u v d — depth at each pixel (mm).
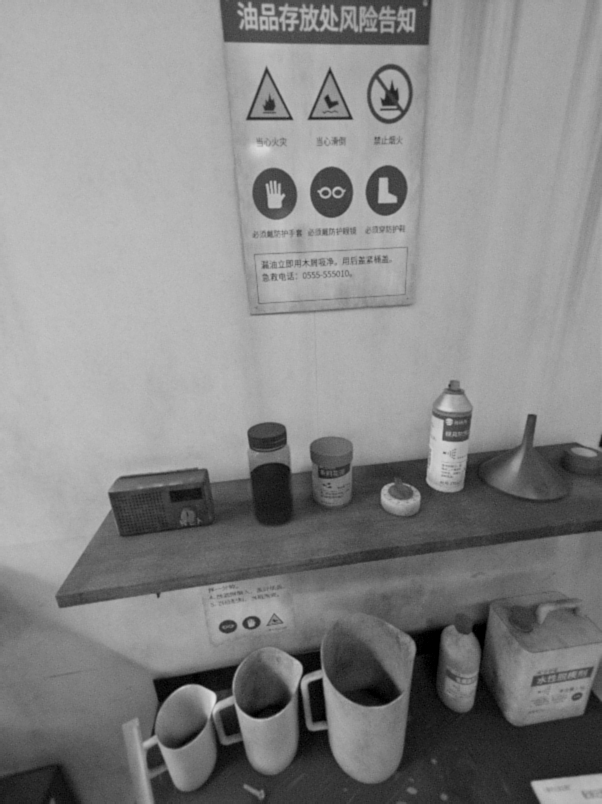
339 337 642
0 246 530
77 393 614
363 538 530
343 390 678
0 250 531
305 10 484
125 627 798
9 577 716
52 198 518
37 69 472
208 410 655
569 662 736
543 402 747
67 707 853
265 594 820
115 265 557
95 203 527
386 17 498
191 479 548
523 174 593
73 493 675
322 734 793
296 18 485
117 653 819
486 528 538
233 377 641
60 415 623
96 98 488
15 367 587
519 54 537
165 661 848
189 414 653
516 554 885
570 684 760
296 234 572
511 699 777
